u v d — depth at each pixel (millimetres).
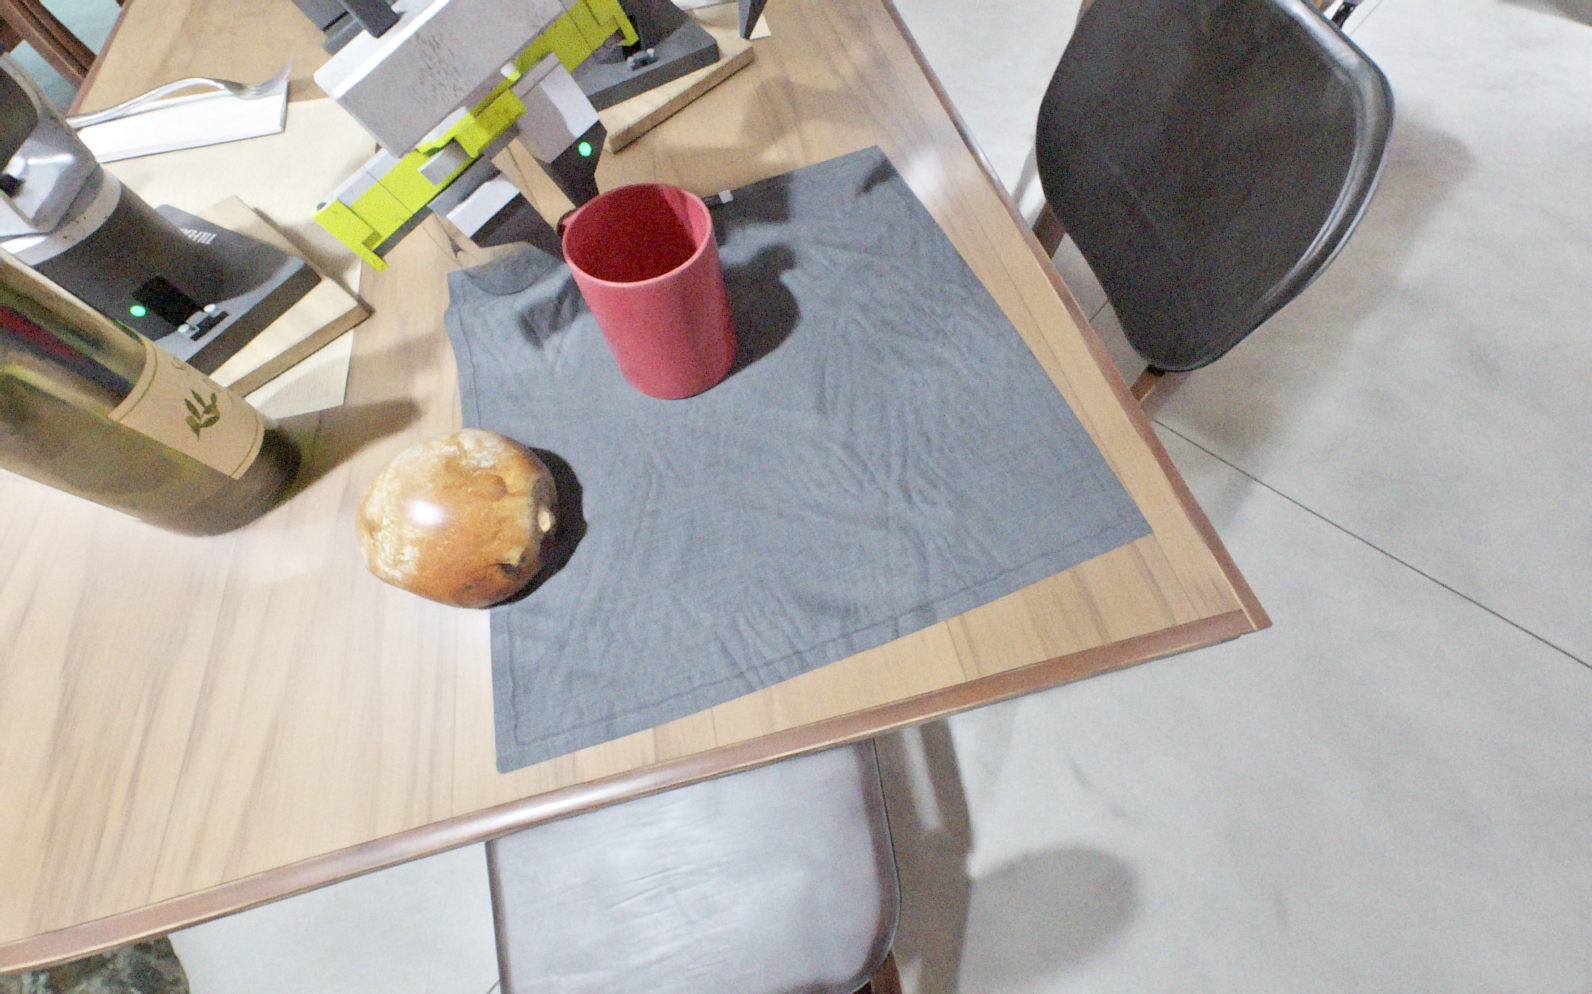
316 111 540
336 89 206
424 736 296
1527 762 987
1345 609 1104
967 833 967
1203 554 322
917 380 380
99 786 293
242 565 342
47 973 791
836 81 534
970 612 313
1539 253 1468
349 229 288
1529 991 860
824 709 294
